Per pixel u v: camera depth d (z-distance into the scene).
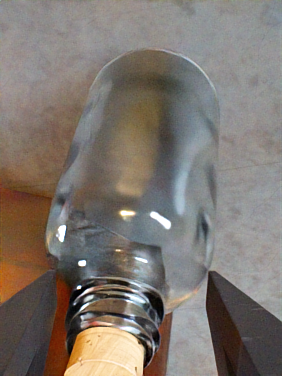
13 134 0.227
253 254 0.249
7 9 0.200
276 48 0.197
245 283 0.258
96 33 0.201
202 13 0.193
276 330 0.135
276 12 0.191
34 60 0.209
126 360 0.133
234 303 0.145
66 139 0.226
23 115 0.222
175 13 0.194
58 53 0.207
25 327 0.135
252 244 0.246
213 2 0.191
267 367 0.122
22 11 0.199
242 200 0.234
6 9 0.200
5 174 0.239
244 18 0.193
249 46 0.198
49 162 0.233
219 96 0.209
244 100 0.209
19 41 0.206
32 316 0.139
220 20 0.194
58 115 0.221
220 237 0.245
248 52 0.199
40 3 0.197
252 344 0.130
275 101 0.208
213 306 0.156
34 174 0.237
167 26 0.197
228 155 0.223
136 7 0.195
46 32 0.203
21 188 0.242
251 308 0.143
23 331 0.133
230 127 0.216
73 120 0.221
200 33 0.197
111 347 0.134
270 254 0.248
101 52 0.205
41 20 0.200
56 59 0.208
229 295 0.148
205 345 0.284
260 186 0.229
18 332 0.133
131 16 0.196
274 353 0.127
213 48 0.200
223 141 0.219
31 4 0.198
